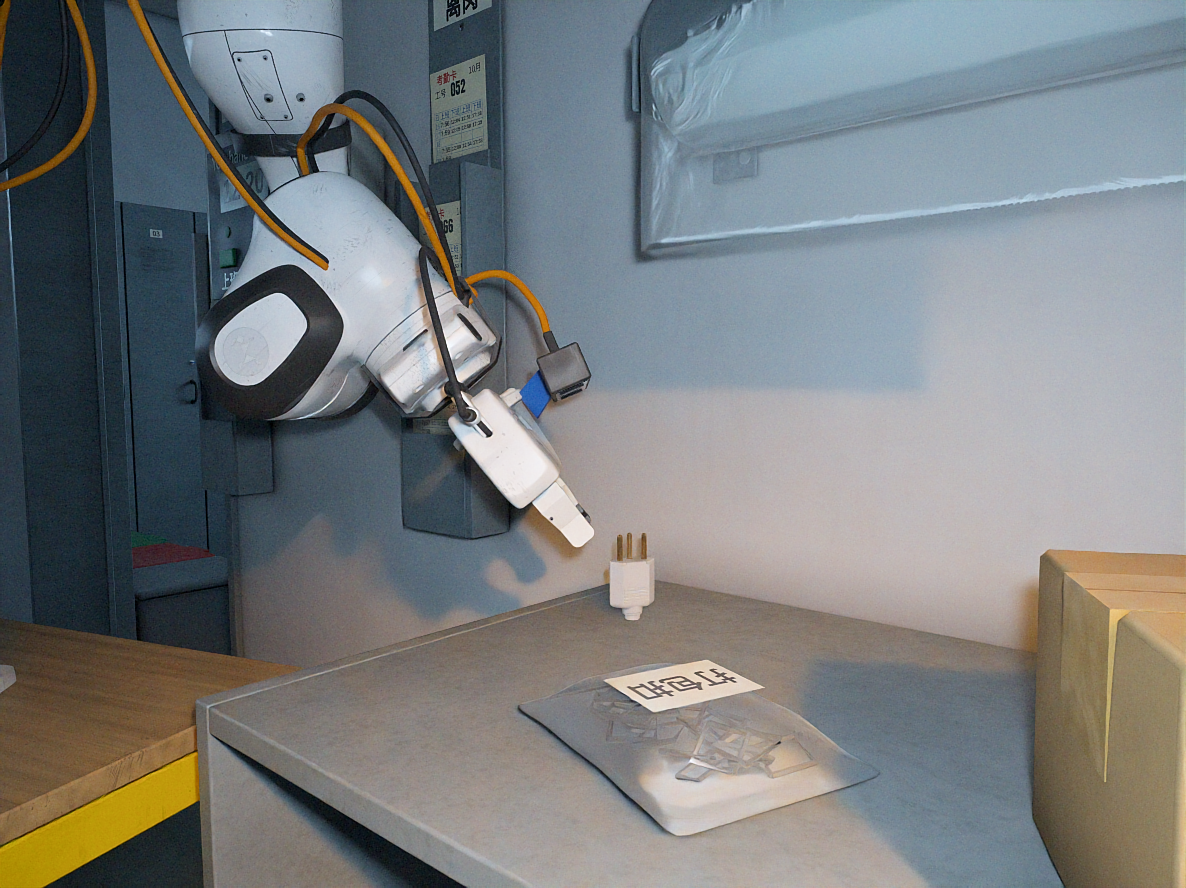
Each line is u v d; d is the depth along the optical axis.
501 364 0.856
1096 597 0.255
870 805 0.354
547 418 0.834
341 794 0.380
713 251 0.696
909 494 0.602
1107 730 0.245
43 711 0.552
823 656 0.543
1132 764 0.227
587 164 0.779
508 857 0.318
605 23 0.755
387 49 0.964
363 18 0.990
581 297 0.794
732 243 0.684
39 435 1.938
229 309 0.575
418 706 0.464
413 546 0.992
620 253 0.760
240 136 0.634
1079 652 0.270
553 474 0.531
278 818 0.502
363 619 1.071
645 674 0.415
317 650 1.150
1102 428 0.520
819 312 0.638
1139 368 0.505
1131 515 0.513
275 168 0.669
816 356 0.642
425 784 0.375
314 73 0.597
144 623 2.187
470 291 0.611
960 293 0.570
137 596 2.164
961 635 0.584
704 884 0.300
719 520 0.709
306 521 1.148
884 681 0.498
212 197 1.005
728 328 0.691
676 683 0.403
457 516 0.850
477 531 0.843
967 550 0.578
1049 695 0.309
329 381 0.613
